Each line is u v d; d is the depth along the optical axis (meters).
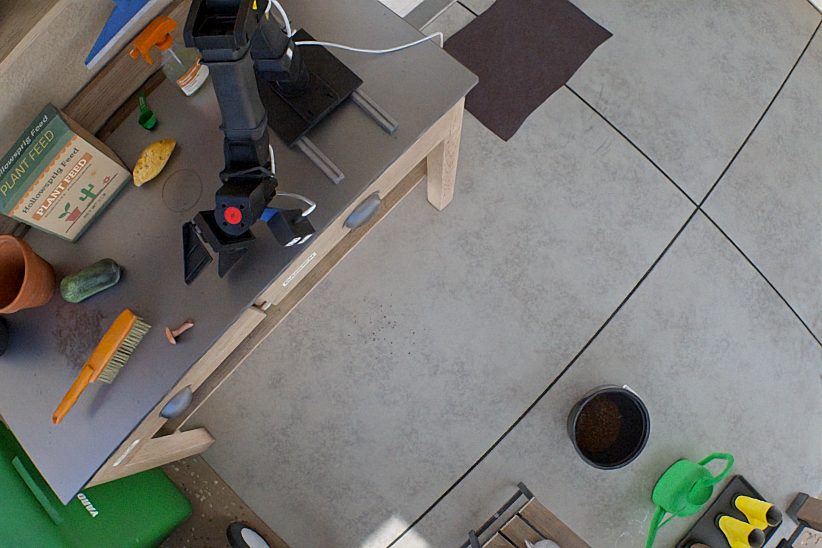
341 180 1.068
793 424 1.758
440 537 1.761
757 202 1.918
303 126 1.063
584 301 1.883
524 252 1.921
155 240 1.064
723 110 1.990
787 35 2.049
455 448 1.815
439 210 1.947
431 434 1.826
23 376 1.025
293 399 1.864
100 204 1.058
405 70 1.105
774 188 1.925
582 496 1.764
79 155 0.905
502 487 1.784
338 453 1.826
